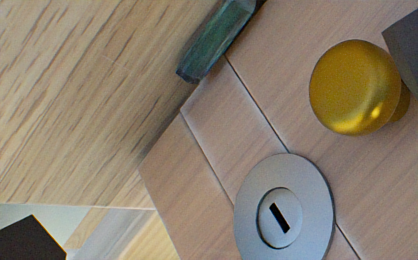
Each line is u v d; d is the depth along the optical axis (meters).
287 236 0.158
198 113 0.186
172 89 0.188
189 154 0.186
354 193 0.150
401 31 0.086
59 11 0.146
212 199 0.177
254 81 0.175
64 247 1.413
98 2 0.150
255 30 0.178
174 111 0.196
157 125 0.196
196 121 0.186
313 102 0.134
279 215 0.172
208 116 0.184
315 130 0.160
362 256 0.146
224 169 0.176
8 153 0.168
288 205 0.159
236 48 0.181
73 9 0.147
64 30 0.150
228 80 0.181
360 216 0.148
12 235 0.094
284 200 0.160
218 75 0.184
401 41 0.088
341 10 0.161
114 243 0.815
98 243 0.835
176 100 0.193
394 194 0.144
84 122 0.177
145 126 0.193
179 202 0.185
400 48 0.091
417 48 0.083
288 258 0.156
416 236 0.139
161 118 0.195
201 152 0.183
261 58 0.175
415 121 0.144
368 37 0.155
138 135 0.194
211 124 0.182
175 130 0.191
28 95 0.158
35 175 0.181
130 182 0.210
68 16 0.148
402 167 0.144
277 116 0.168
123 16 0.158
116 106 0.180
